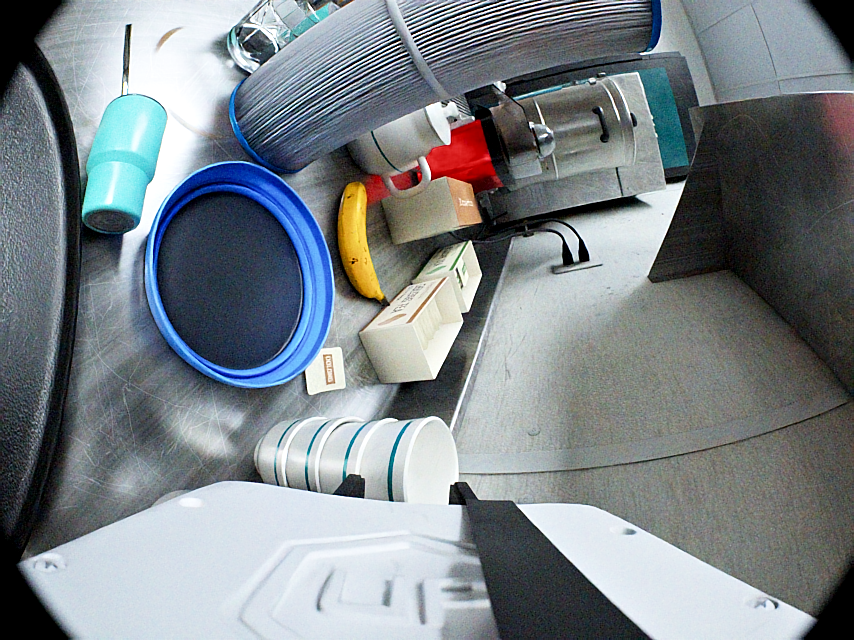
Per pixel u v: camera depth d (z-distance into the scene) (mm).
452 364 456
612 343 419
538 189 1055
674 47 1814
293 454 192
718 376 280
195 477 172
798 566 78
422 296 430
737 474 179
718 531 151
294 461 189
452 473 211
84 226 120
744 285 389
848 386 143
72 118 96
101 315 132
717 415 241
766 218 289
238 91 230
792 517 113
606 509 221
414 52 183
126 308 150
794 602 59
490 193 1112
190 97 192
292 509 52
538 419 351
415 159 423
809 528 94
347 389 349
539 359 452
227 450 203
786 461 154
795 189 206
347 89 209
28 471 61
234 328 228
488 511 59
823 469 119
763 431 192
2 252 62
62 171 96
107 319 136
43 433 78
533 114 658
